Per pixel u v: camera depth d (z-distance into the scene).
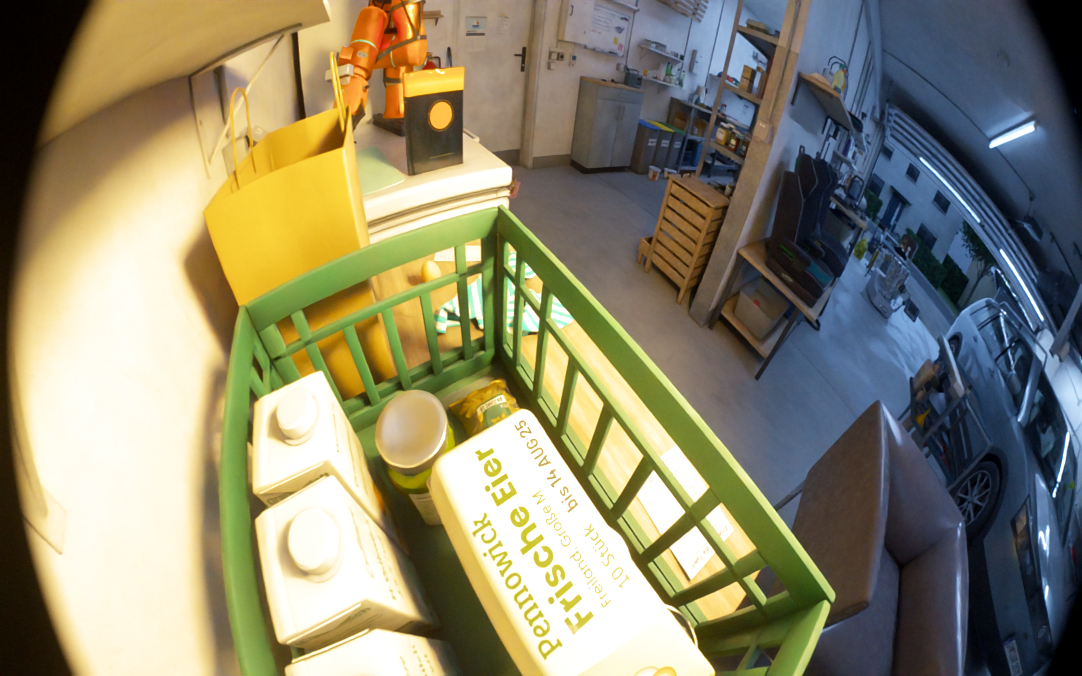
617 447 0.458
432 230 0.313
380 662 0.106
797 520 0.838
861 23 0.994
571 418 0.478
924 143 2.006
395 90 0.933
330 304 0.316
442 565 0.317
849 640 0.450
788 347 1.990
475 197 0.805
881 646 0.398
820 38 0.864
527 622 0.158
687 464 0.451
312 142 0.386
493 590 0.169
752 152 1.272
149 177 0.100
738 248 1.592
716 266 1.694
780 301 2.041
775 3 2.378
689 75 3.545
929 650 0.250
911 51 0.976
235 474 0.131
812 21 0.758
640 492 0.417
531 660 0.148
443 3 1.697
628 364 0.247
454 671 0.213
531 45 2.457
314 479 0.165
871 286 3.223
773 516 0.164
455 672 0.214
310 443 0.166
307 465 0.157
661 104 3.638
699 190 1.710
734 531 0.389
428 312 0.370
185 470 0.144
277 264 0.246
